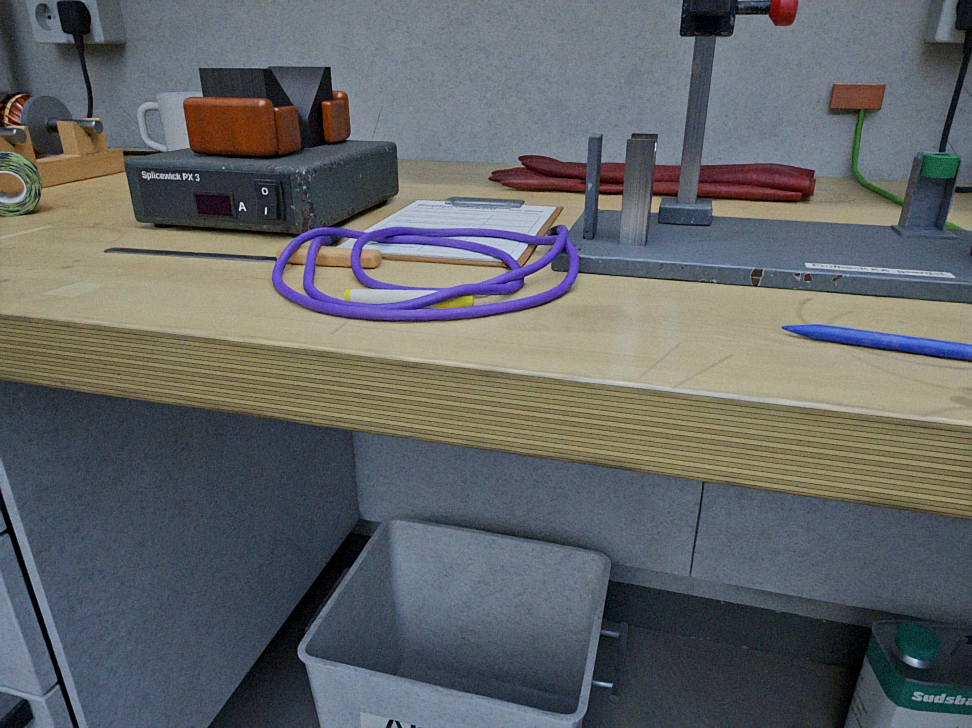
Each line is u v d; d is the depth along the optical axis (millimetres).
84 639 680
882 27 864
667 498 1115
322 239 531
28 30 1177
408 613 1203
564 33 961
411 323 413
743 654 1267
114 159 924
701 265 484
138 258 543
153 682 787
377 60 1043
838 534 1061
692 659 1256
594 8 940
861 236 558
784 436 327
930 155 541
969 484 313
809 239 548
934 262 488
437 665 1226
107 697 719
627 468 356
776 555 1103
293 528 1062
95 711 705
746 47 911
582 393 346
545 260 481
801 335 397
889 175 924
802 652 1251
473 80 1018
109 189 820
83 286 476
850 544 1062
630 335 396
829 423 319
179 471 790
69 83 1196
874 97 881
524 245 565
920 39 858
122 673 737
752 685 1205
